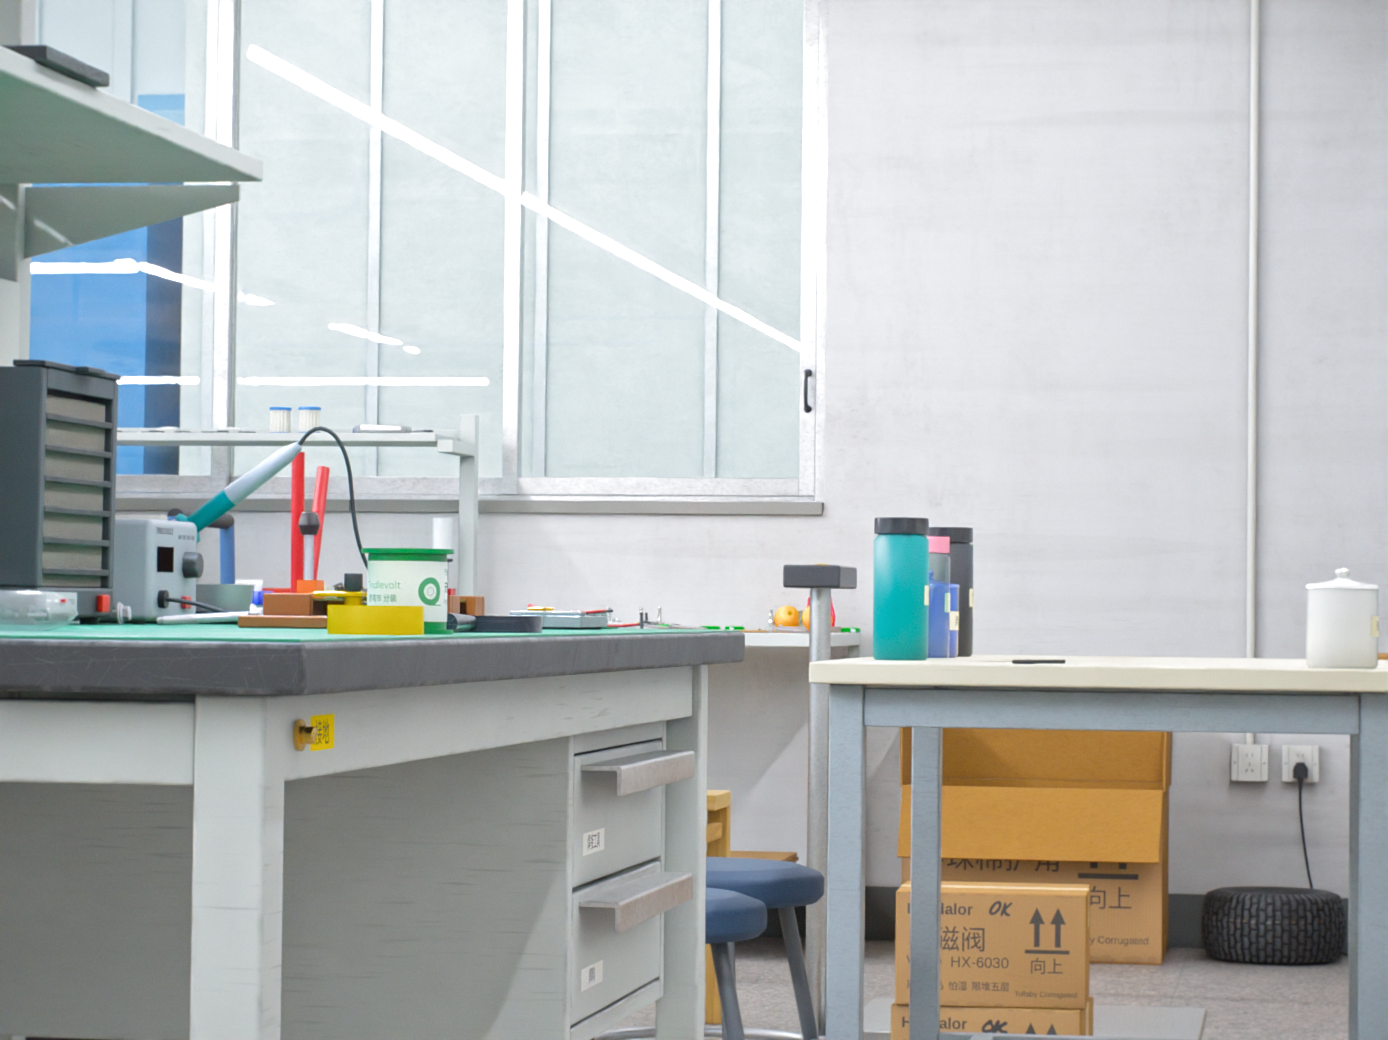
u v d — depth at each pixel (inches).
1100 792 322.69
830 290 346.47
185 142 124.09
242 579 343.65
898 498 344.70
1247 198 339.86
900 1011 222.01
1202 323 340.22
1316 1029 272.77
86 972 114.48
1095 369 341.83
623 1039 198.08
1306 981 308.80
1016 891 222.36
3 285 133.17
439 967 112.49
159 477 361.96
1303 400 338.37
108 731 75.81
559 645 98.86
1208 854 338.58
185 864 114.02
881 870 343.87
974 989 221.04
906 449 344.71
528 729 101.97
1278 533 338.39
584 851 114.29
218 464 360.93
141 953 114.18
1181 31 341.42
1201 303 340.30
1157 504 340.42
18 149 124.80
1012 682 161.54
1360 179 338.10
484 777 112.44
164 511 357.33
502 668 91.84
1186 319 340.50
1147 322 341.12
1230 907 324.05
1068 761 339.19
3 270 135.17
